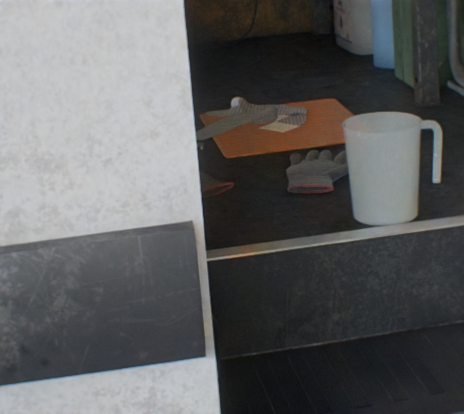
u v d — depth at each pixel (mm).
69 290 1099
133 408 1174
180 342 1139
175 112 1080
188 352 1148
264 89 2494
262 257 1574
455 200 1709
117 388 1163
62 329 1112
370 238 1595
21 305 1096
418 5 2182
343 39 2816
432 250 1617
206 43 3061
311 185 1780
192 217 1115
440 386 1473
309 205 1741
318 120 2199
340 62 2699
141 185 1095
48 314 1104
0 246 1089
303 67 2677
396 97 2336
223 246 1605
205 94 2494
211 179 1863
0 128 1056
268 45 2966
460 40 2192
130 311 1118
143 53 1059
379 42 2593
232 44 3018
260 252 1570
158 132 1083
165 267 1109
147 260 1103
